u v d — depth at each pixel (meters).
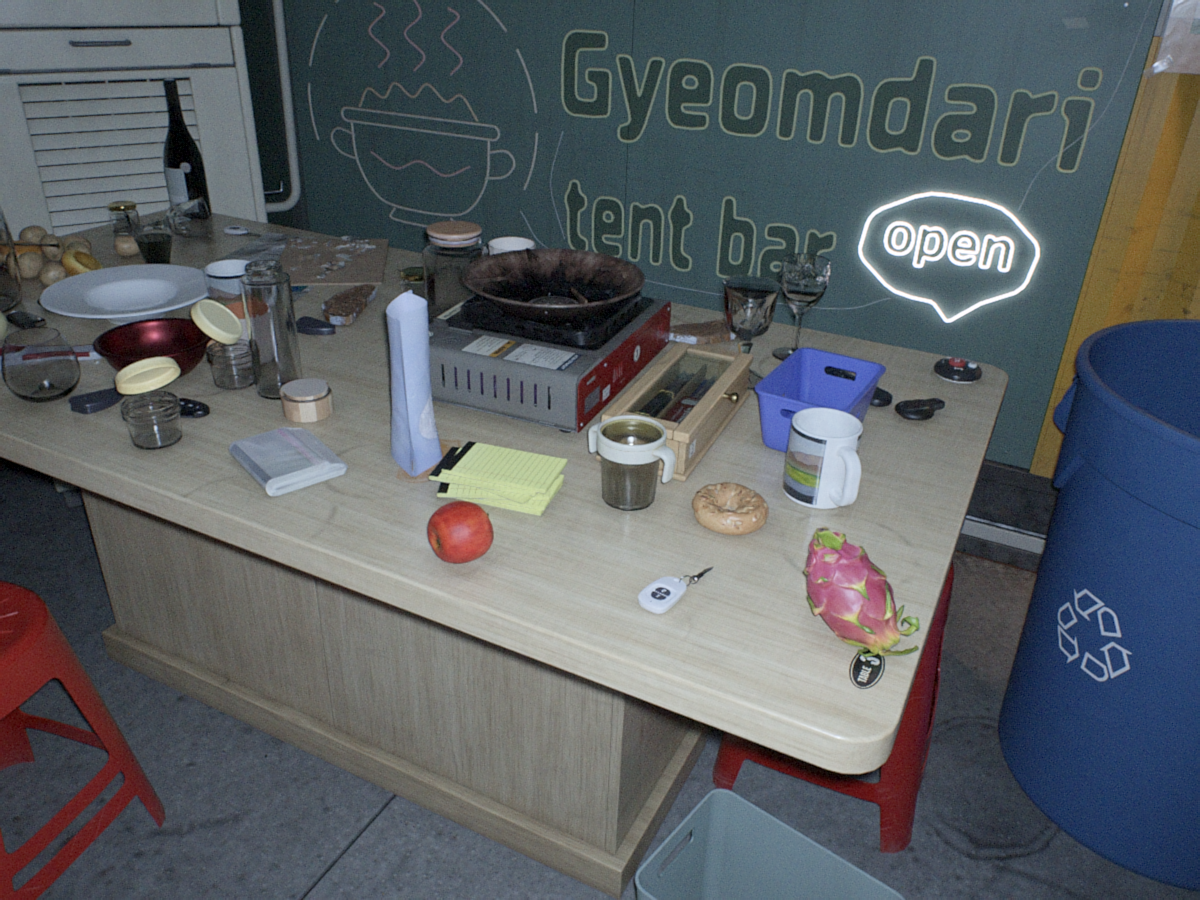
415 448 1.146
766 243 2.320
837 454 1.078
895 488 1.166
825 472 1.092
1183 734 1.413
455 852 1.562
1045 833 1.634
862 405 1.250
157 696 1.857
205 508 1.080
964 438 1.294
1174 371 1.695
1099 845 1.578
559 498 1.120
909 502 1.138
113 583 1.855
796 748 0.820
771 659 0.878
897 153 2.098
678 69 2.244
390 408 1.319
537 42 2.380
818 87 2.117
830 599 0.876
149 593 1.808
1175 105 1.820
